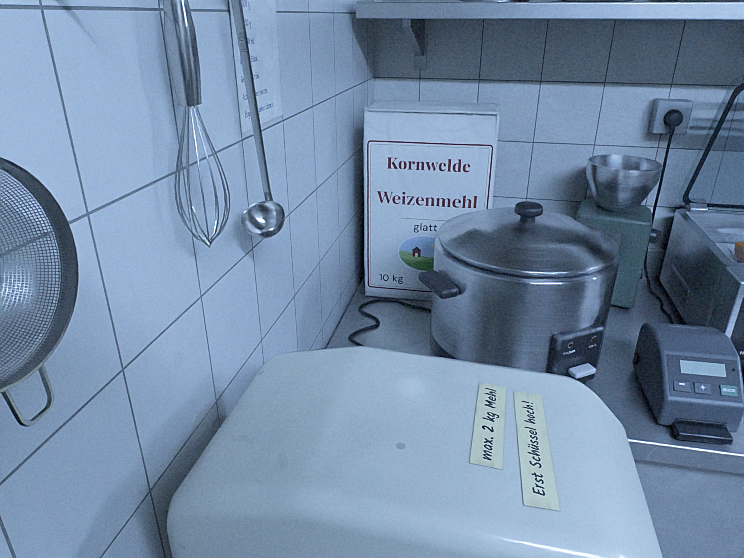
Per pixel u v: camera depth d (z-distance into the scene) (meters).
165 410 0.591
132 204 0.505
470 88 1.416
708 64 1.290
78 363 0.454
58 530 0.448
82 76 0.430
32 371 0.333
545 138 1.429
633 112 1.363
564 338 0.914
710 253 1.139
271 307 0.871
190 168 0.598
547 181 1.473
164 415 0.590
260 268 0.813
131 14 0.480
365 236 1.323
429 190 1.246
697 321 1.174
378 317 1.295
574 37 1.322
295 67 0.881
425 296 1.361
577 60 1.341
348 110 1.226
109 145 0.467
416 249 1.311
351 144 1.280
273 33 0.777
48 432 0.428
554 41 1.334
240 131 0.709
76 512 0.467
